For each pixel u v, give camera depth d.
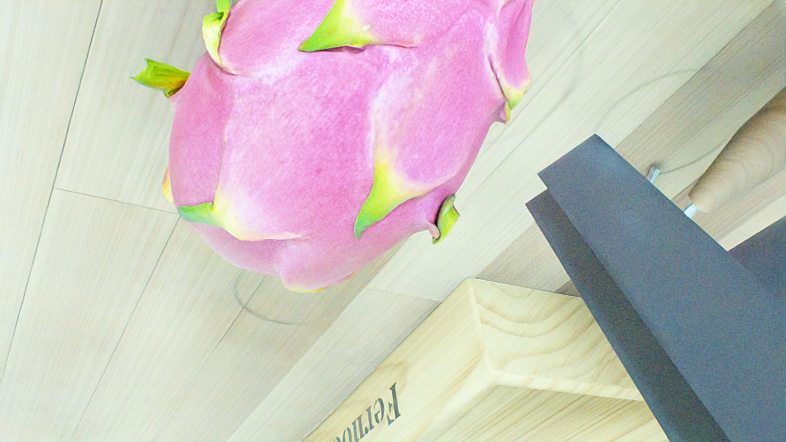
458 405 0.320
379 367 0.391
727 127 0.264
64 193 0.257
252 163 0.154
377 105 0.146
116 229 0.276
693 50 0.232
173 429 0.435
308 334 0.357
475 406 0.432
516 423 0.461
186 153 0.169
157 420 0.422
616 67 0.235
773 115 0.222
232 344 0.358
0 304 0.309
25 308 0.314
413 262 0.315
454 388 0.320
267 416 0.433
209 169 0.163
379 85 0.145
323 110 0.146
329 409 0.434
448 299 0.339
